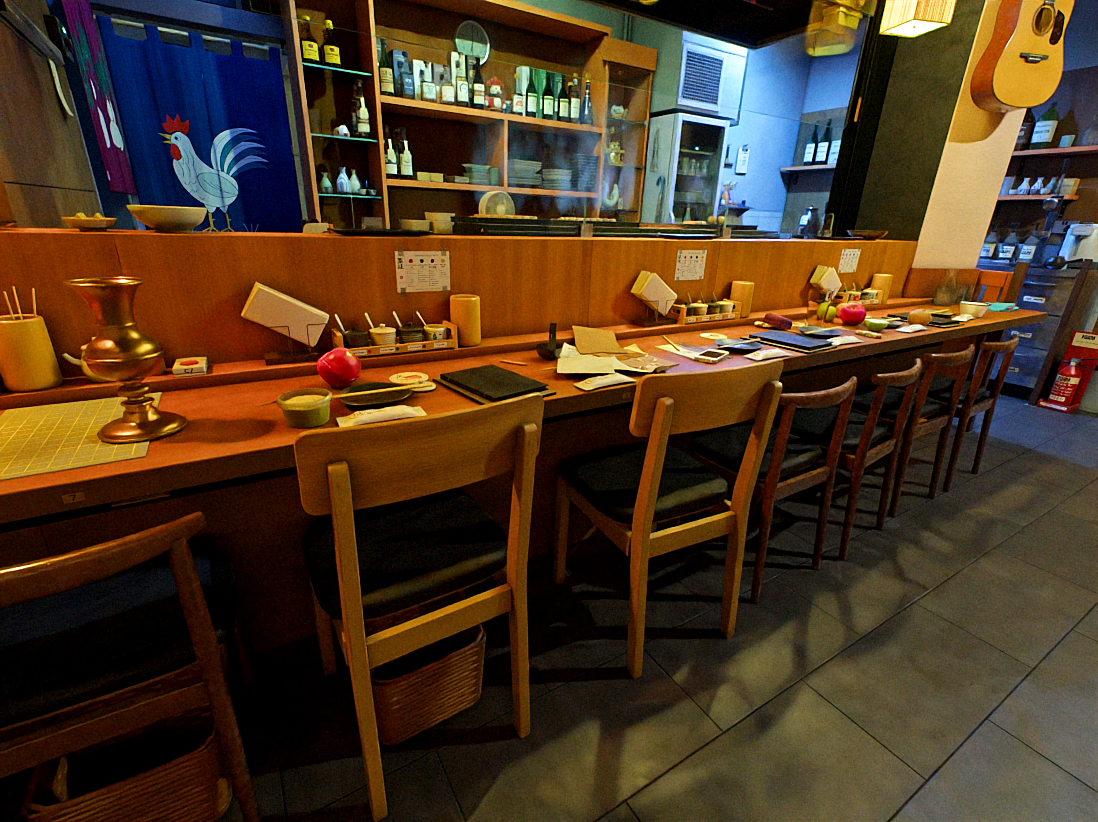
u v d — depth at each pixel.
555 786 1.095
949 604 1.670
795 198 5.507
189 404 1.073
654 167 4.063
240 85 2.959
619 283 1.820
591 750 1.171
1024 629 1.579
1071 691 1.374
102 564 0.703
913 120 2.724
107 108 2.399
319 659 1.382
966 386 2.447
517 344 1.570
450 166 3.649
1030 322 2.618
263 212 3.207
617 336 1.768
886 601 1.672
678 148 3.914
